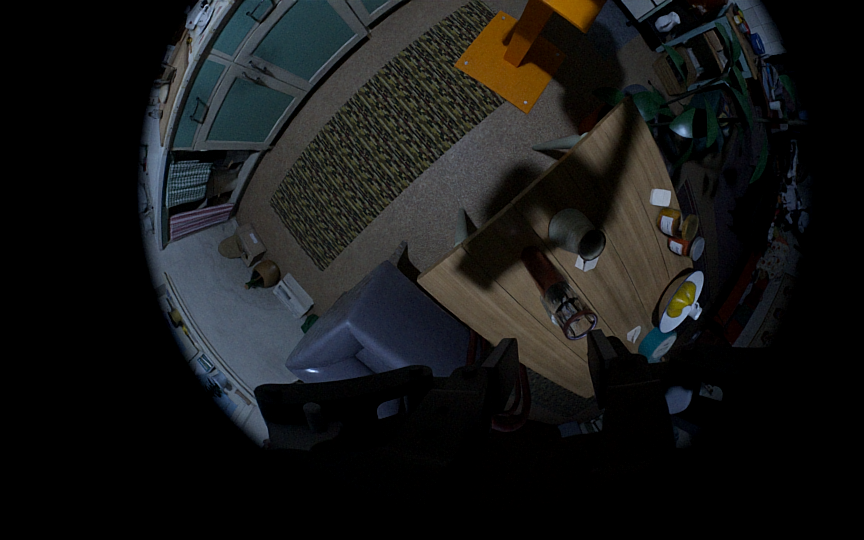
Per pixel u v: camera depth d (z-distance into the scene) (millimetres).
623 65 1150
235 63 400
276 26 458
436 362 608
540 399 1511
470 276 445
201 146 441
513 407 466
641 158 443
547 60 1100
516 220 436
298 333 1031
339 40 825
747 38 384
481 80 1092
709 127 348
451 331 842
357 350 574
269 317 899
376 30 1014
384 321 585
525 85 1112
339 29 759
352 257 1177
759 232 1092
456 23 1046
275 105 793
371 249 1179
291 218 1108
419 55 1058
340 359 545
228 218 962
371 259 1187
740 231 1259
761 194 1070
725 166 1356
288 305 1066
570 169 431
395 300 713
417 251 1201
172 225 353
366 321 526
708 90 1055
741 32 387
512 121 1149
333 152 1086
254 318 777
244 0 240
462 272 442
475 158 1160
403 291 801
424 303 858
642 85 1178
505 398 56
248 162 940
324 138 1070
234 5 218
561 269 460
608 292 486
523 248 445
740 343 920
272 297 1036
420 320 739
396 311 669
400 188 1144
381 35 1023
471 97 1112
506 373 64
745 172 1431
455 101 1109
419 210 1172
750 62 429
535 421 1605
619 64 1147
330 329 485
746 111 252
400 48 1046
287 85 765
